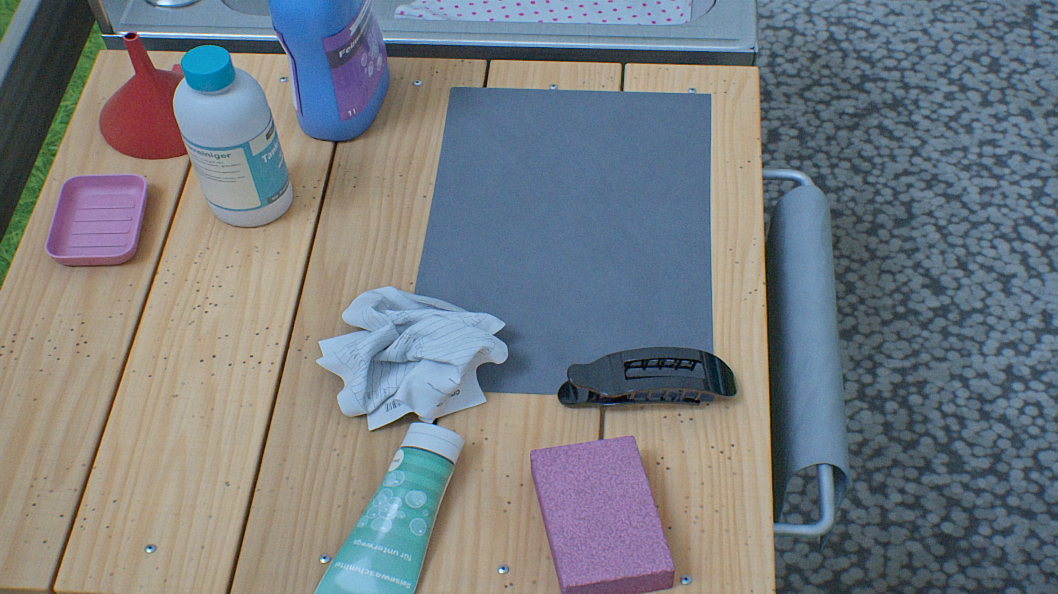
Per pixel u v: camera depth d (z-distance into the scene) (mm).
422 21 1410
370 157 1293
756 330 1147
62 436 1110
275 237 1235
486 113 1323
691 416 1096
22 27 1493
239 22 1421
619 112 1315
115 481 1081
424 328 1093
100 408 1125
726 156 1274
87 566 1035
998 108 2440
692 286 1178
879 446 2013
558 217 1235
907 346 2123
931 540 1914
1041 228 2261
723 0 1410
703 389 1067
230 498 1067
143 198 1244
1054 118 2419
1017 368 2089
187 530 1050
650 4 1730
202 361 1151
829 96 2478
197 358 1153
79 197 1272
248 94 1126
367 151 1298
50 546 1047
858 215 2296
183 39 1414
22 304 1198
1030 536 1911
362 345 1095
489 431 1095
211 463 1087
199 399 1127
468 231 1229
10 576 1032
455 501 1056
